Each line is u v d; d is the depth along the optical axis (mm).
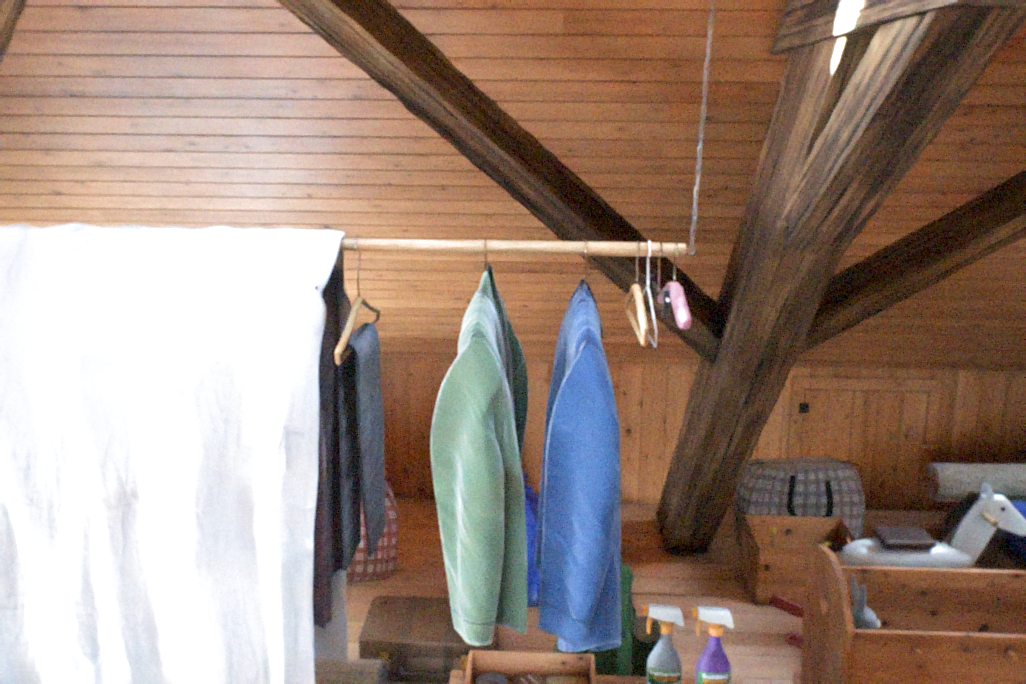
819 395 4704
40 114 2825
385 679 3131
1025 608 3056
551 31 2399
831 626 2809
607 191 3141
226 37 2463
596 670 2931
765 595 3851
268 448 1992
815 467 4196
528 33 2409
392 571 4117
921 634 2679
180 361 1937
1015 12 1398
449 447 1959
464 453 1927
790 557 3813
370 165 3035
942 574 3060
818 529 4113
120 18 2406
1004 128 2733
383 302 4092
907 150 1795
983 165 2920
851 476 4193
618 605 2042
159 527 2009
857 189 1953
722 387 3034
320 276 2028
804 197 2128
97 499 1990
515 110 2728
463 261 3682
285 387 1971
